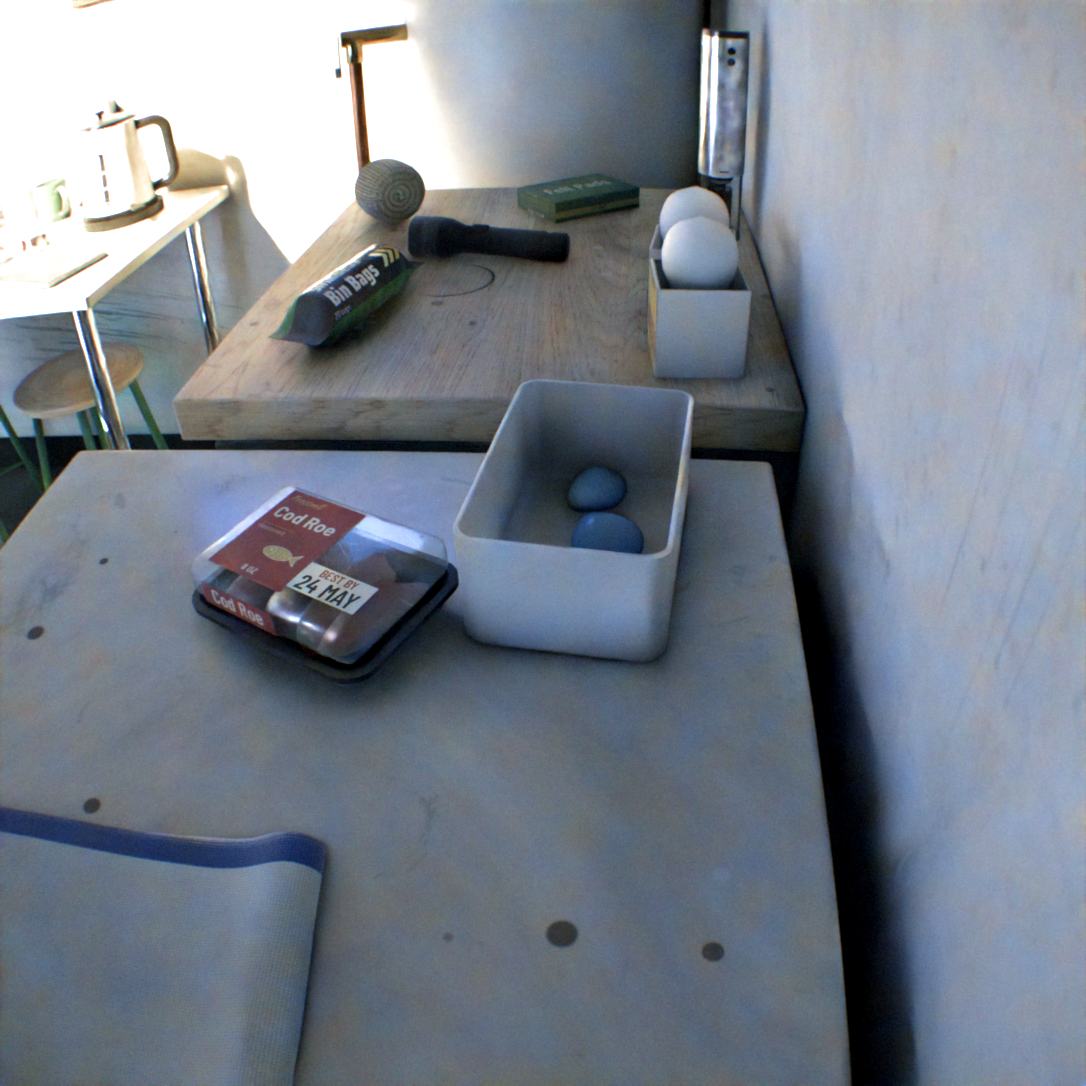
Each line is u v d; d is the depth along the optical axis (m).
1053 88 0.224
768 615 0.511
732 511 0.590
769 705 0.457
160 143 1.687
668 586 0.454
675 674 0.476
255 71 1.589
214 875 0.367
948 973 0.293
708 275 0.647
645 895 0.371
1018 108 0.253
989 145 0.283
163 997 0.317
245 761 0.430
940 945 0.307
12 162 1.701
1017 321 0.273
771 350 0.733
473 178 1.241
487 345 0.744
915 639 0.384
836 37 0.510
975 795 0.295
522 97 1.141
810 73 0.605
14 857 0.364
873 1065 0.362
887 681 0.425
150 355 2.021
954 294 0.335
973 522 0.318
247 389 0.698
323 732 0.446
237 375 0.719
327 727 0.449
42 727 0.441
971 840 0.293
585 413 0.586
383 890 0.373
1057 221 0.235
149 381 2.067
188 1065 0.292
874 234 0.457
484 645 0.496
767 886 0.372
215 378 0.717
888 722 0.418
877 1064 0.356
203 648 0.494
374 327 0.782
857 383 0.506
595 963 0.345
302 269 0.913
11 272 1.385
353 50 1.187
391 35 1.191
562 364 0.714
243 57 1.569
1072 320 0.231
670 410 0.574
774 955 0.344
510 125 1.170
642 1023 0.322
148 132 1.670
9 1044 0.286
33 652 0.488
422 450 0.705
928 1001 0.308
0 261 1.493
